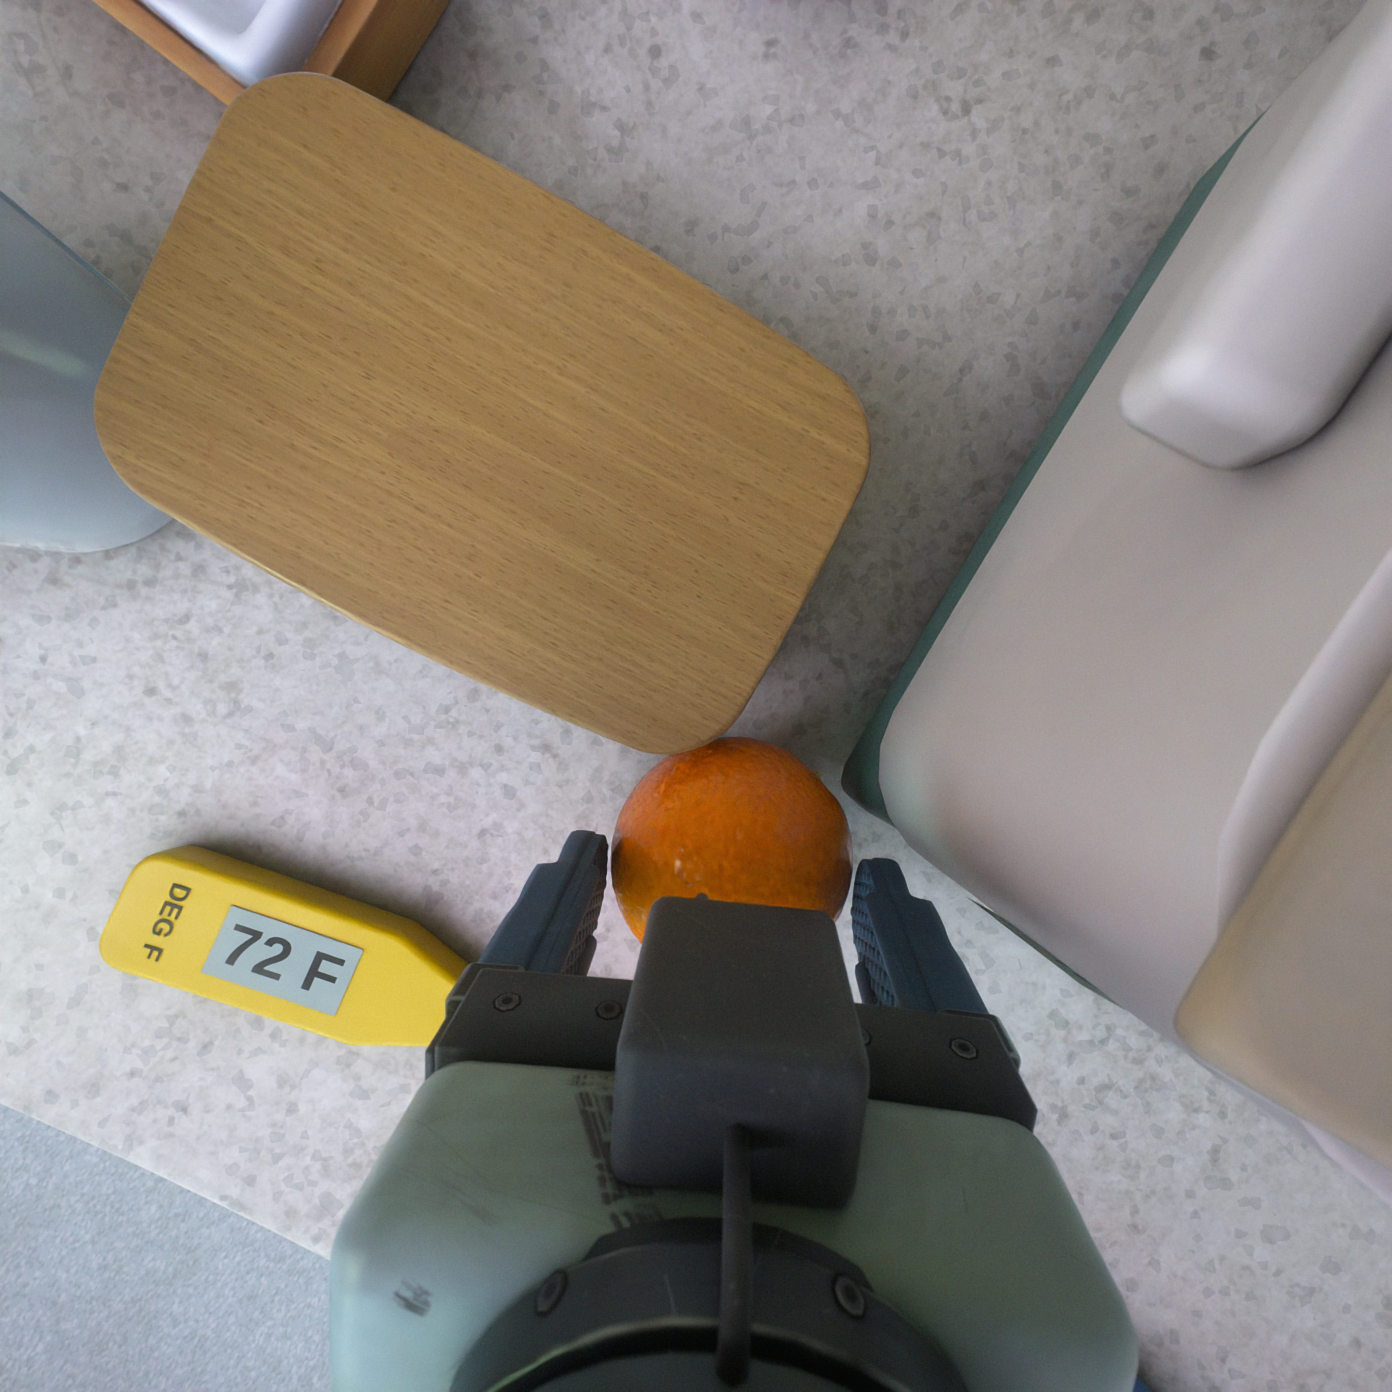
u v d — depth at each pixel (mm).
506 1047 112
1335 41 182
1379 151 89
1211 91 259
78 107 256
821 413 197
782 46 258
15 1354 1169
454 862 262
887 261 259
